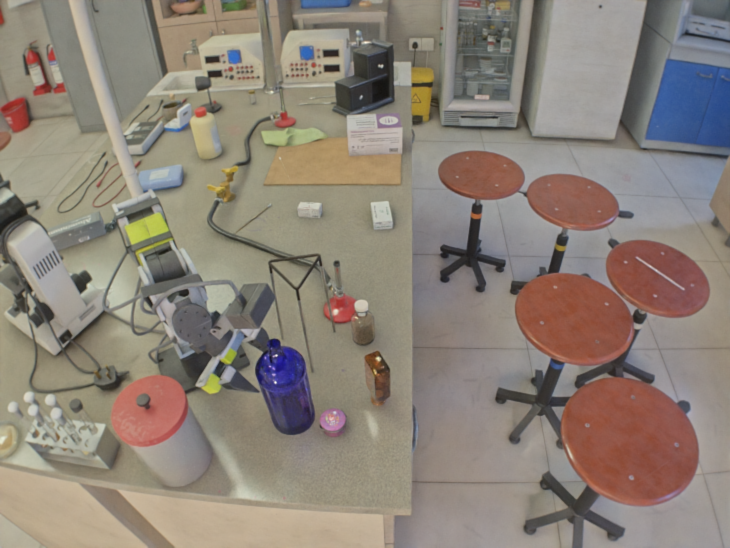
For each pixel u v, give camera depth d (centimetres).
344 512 83.3
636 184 301.5
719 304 224.8
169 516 94.3
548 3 285.1
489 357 208.4
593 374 191.6
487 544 152.9
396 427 92.4
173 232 137.8
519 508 161.2
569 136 341.6
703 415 181.7
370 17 314.1
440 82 360.5
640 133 329.9
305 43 201.3
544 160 322.6
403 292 118.0
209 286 121.3
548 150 332.3
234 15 318.3
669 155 329.1
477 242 234.7
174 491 83.4
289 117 184.2
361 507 81.5
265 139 172.1
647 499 104.7
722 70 281.9
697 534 147.7
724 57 276.0
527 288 156.4
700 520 151.2
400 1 346.0
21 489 97.0
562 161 321.6
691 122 310.7
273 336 109.3
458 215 280.2
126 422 74.5
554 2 274.1
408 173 155.6
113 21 319.1
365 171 156.3
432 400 194.2
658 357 204.1
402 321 111.5
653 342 210.2
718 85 289.5
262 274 123.9
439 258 254.4
